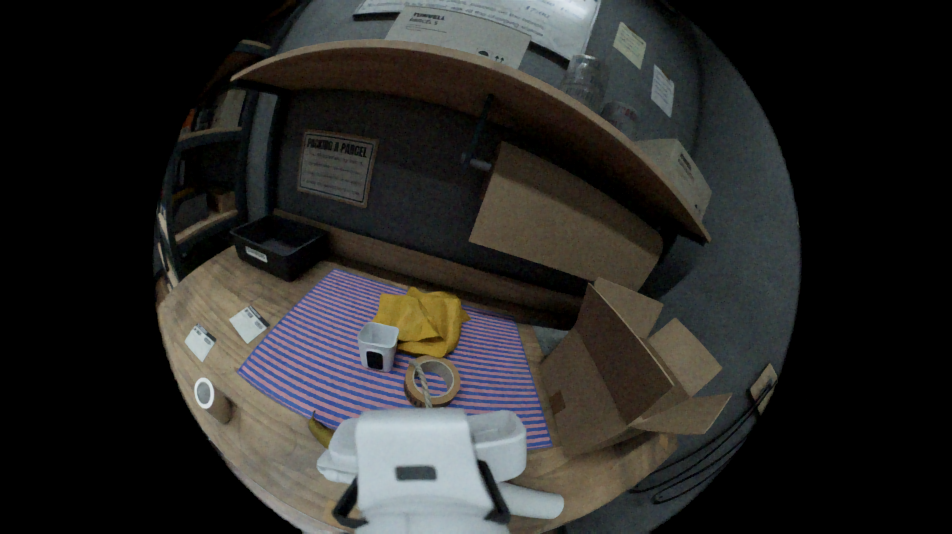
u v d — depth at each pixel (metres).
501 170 0.331
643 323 0.438
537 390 0.398
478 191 0.554
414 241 0.615
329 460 0.078
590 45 0.319
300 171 0.460
